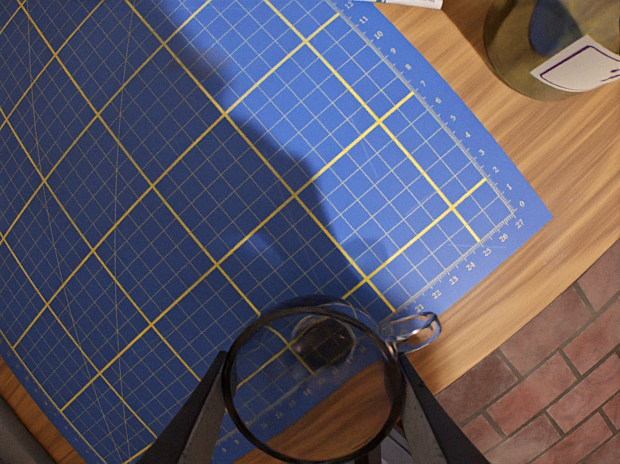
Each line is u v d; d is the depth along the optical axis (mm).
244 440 204
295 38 180
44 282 208
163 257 198
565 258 181
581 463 945
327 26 178
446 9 175
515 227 179
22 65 197
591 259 179
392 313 189
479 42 175
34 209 204
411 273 186
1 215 208
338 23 178
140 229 198
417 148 180
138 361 206
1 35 197
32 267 208
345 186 185
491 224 180
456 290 185
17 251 209
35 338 214
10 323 215
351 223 187
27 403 225
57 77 195
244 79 185
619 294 890
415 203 183
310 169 186
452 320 190
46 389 217
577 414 931
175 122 190
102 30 189
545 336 921
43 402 219
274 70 183
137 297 202
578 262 180
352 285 189
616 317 894
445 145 179
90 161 197
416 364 194
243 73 184
